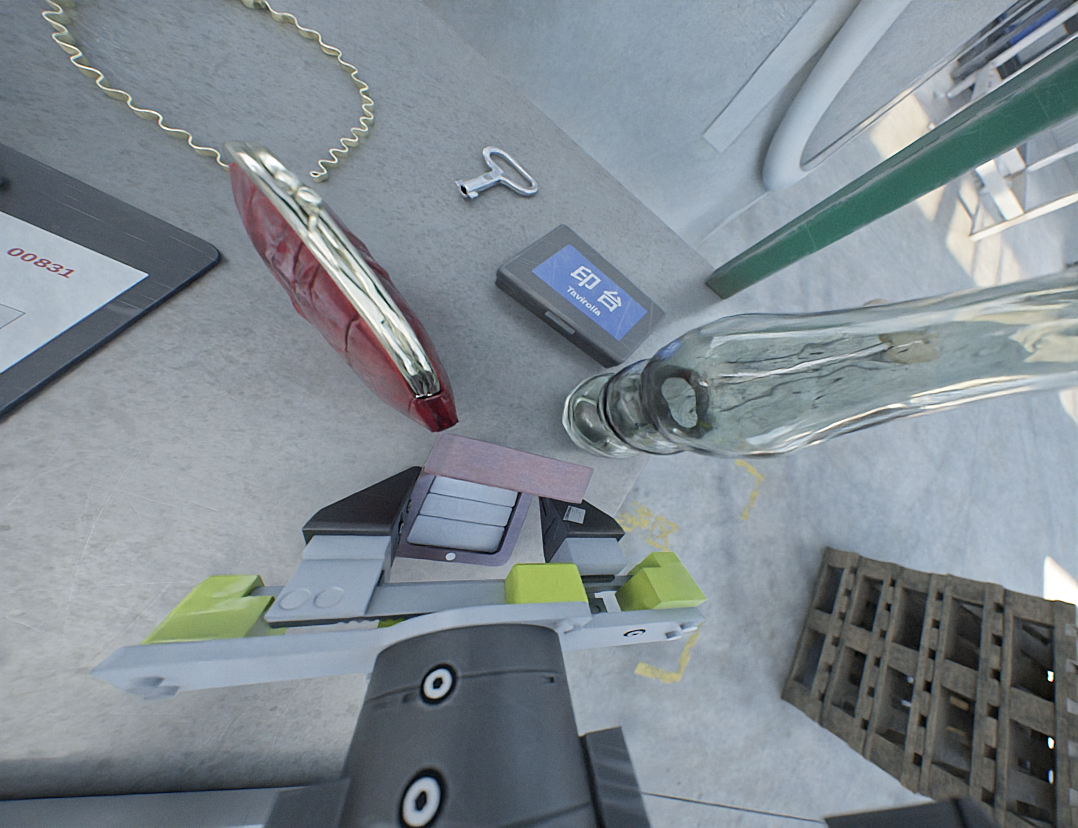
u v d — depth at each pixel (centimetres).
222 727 12.0
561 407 19.9
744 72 43.1
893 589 138.1
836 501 178.3
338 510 10.3
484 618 7.7
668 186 59.7
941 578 129.7
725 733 124.4
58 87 12.7
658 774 110.3
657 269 25.2
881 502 198.1
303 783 12.7
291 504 13.8
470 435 17.3
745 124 48.0
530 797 5.3
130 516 11.8
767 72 42.4
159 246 13.0
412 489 13.2
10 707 10.2
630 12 42.3
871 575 147.4
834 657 136.4
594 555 11.3
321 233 7.0
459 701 6.2
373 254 16.7
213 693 12.0
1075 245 683.6
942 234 324.5
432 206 18.4
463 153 19.7
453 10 49.9
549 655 7.8
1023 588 273.8
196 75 14.6
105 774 10.7
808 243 21.0
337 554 9.0
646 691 113.1
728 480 145.6
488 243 19.5
